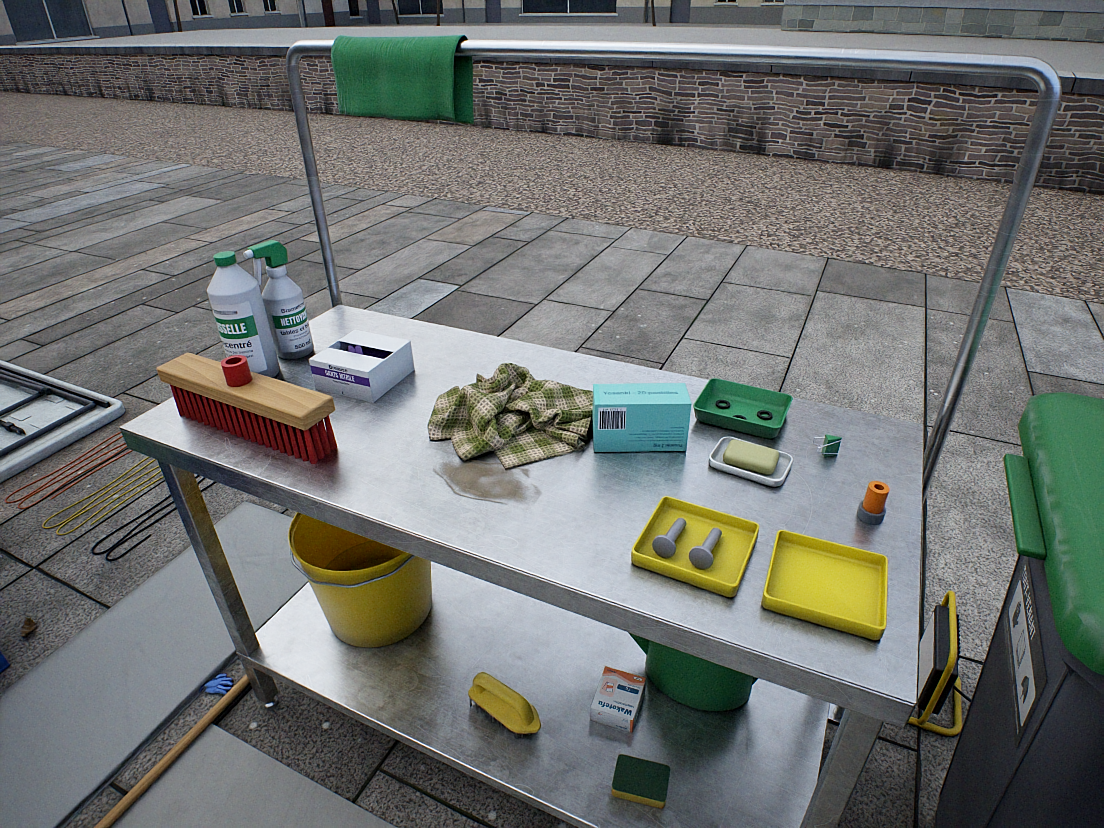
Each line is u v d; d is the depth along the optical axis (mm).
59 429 2520
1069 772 742
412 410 1124
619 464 989
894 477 952
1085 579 644
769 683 1349
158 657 1625
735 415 1084
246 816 1321
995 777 917
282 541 1968
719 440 1014
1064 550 688
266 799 1351
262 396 989
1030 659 854
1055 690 740
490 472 976
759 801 1149
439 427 1051
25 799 1327
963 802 1070
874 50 869
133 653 1640
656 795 1131
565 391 1102
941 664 1376
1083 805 754
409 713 1304
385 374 1162
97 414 2554
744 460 956
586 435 1028
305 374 1235
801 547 831
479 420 1020
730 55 941
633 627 775
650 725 1276
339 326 1411
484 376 1219
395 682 1364
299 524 1415
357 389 1146
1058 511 737
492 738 1258
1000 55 815
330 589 1321
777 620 740
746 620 741
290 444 1011
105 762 1403
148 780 1362
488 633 1468
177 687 1555
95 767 1392
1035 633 852
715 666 1226
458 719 1293
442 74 1129
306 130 1337
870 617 737
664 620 747
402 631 1439
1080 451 804
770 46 920
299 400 978
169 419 1110
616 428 991
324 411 980
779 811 1133
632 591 780
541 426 1048
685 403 968
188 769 1404
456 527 878
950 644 1356
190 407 1095
